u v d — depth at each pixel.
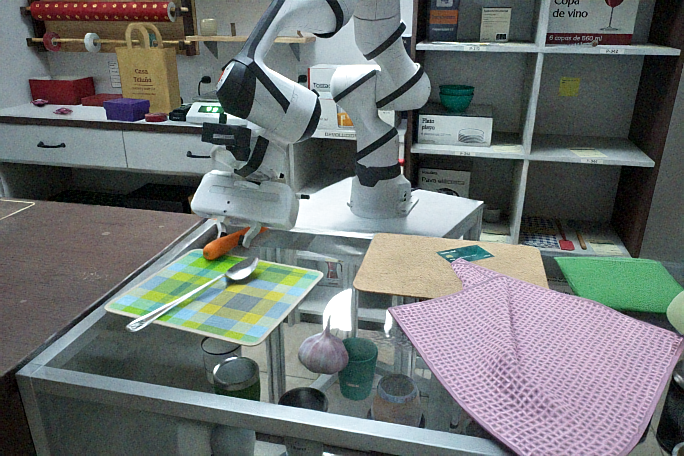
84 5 2.463
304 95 0.934
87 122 2.277
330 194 1.639
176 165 2.262
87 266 0.902
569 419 0.563
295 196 0.968
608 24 1.952
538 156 2.006
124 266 0.903
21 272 0.881
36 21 2.625
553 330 0.724
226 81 0.888
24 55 2.614
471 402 0.593
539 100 2.299
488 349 0.664
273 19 0.934
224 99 0.901
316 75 2.277
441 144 2.150
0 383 0.641
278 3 0.941
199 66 2.586
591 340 0.703
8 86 2.539
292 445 0.855
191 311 0.767
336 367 0.623
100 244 0.985
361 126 1.389
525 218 2.437
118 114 2.260
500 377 0.615
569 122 2.304
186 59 2.596
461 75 2.332
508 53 2.258
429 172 2.328
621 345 0.693
